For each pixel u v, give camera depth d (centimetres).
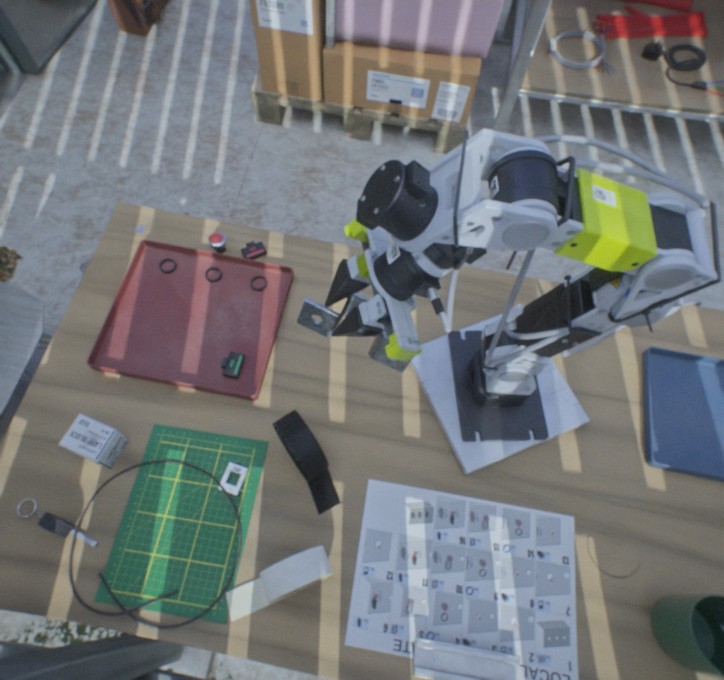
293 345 91.6
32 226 196.6
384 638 74.0
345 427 85.8
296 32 183.1
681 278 50.4
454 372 87.2
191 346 90.7
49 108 219.8
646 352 90.4
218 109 221.9
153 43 236.5
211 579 76.3
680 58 194.1
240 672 141.3
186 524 79.2
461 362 87.9
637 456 85.0
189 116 220.0
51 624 145.3
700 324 94.7
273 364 90.1
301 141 216.0
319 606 75.5
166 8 245.7
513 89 190.1
